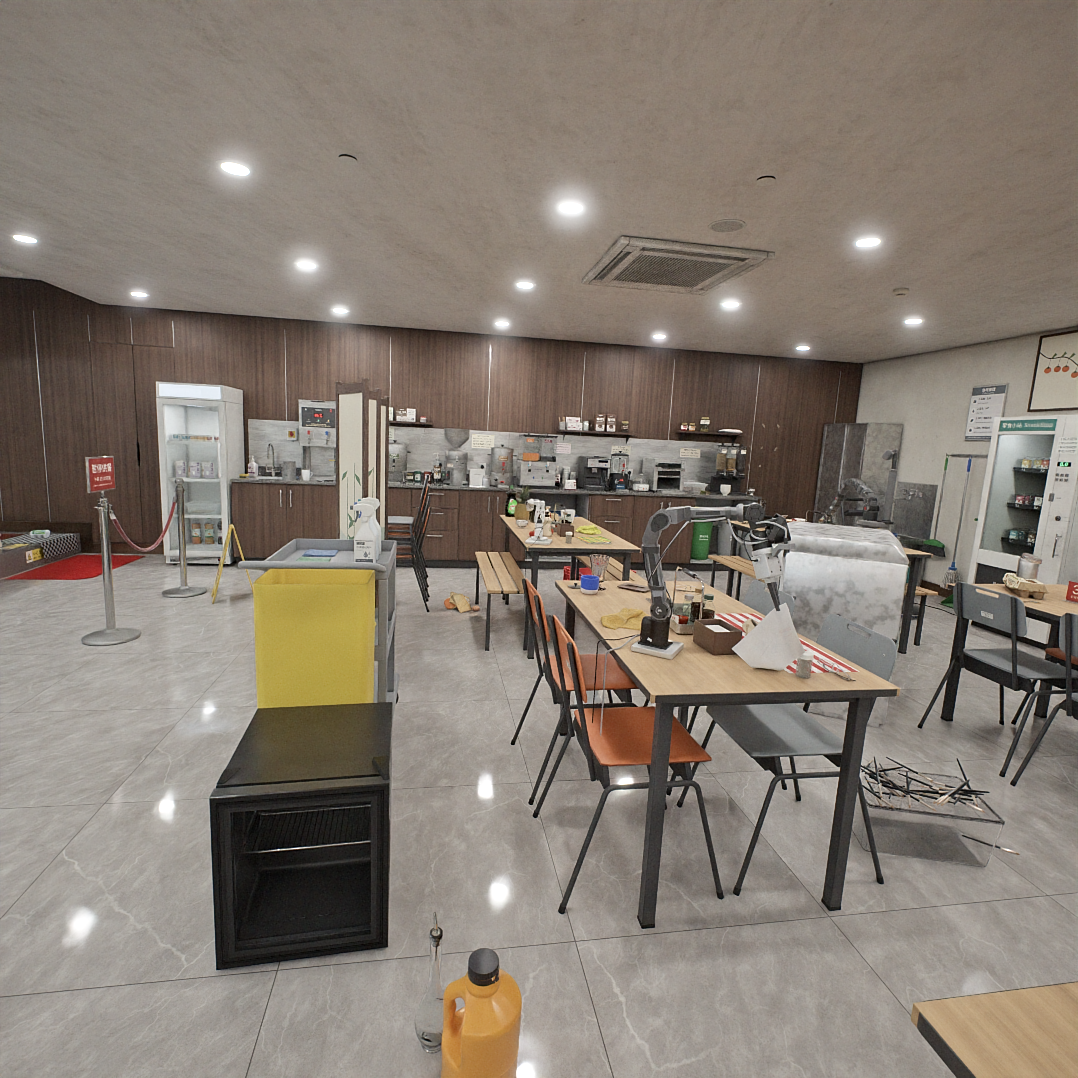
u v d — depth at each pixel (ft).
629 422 23.309
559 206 9.767
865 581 9.971
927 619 17.396
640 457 23.580
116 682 10.585
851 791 5.851
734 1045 4.632
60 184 9.893
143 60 6.413
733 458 23.126
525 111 7.049
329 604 6.499
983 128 6.948
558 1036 4.637
